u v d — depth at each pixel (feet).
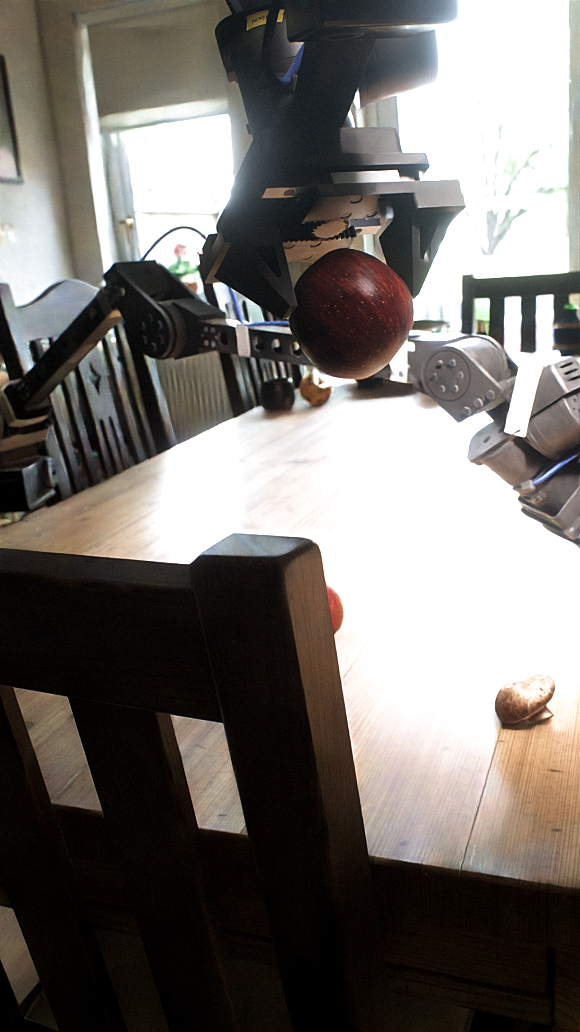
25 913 1.790
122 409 5.672
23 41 13.978
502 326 9.238
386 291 1.522
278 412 6.731
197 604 1.169
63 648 1.354
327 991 1.414
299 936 1.381
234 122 13.694
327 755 1.246
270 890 1.360
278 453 5.360
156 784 1.436
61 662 1.370
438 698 2.346
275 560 1.106
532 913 1.658
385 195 1.554
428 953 1.975
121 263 3.584
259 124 1.611
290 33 1.343
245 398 7.047
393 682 2.451
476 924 1.706
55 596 1.310
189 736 2.262
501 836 1.787
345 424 6.062
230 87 13.559
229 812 1.939
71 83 14.419
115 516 4.308
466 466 4.686
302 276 1.560
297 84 1.542
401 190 1.561
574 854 1.717
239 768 1.267
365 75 1.618
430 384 2.831
